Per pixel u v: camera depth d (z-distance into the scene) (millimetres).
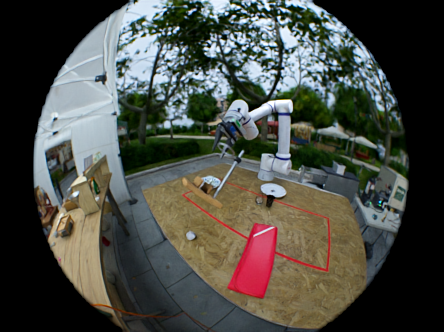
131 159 3340
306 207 696
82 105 611
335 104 10387
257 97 4975
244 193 960
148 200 800
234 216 690
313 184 1523
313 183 1558
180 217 663
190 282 703
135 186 2502
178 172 3564
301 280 222
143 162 3732
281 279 263
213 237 529
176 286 627
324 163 3047
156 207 730
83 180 369
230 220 656
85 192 376
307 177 3069
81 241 174
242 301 202
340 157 2579
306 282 201
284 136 885
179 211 719
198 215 694
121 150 2920
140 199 1995
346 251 220
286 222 592
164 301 423
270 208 746
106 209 1198
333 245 311
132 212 1574
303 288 180
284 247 423
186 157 5092
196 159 4868
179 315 313
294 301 140
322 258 277
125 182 1683
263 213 701
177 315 308
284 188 1012
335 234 372
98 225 355
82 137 828
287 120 814
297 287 198
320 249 332
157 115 30647
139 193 2209
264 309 150
